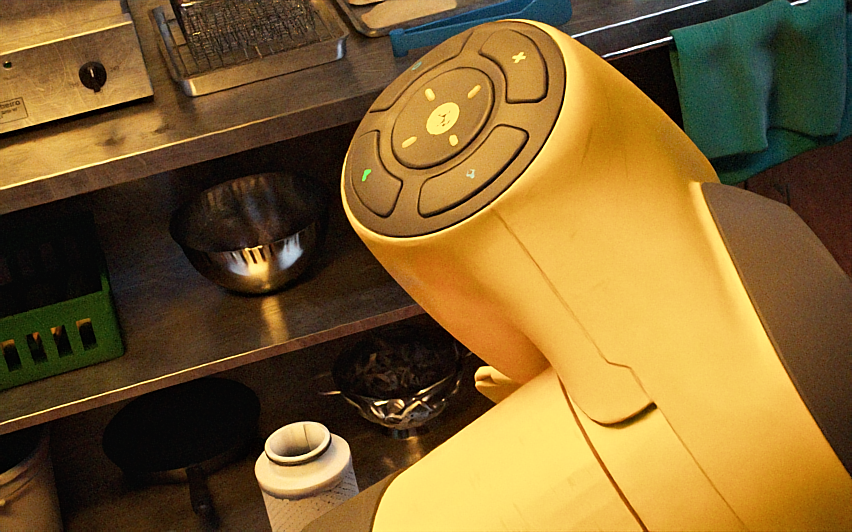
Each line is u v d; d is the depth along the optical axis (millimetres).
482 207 427
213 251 2846
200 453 3051
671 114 2591
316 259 2844
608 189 428
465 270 434
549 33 449
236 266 2676
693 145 492
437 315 473
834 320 419
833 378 409
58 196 2374
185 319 2747
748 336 414
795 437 403
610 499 414
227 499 2927
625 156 435
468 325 467
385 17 2605
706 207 448
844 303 424
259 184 2872
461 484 437
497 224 426
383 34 2580
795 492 404
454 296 451
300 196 2855
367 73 2474
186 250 2712
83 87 2470
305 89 2463
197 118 2439
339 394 3145
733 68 2477
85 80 2450
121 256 2974
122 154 2376
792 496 404
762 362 410
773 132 2592
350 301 2706
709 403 409
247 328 2689
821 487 403
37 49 2430
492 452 438
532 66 439
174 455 3060
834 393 407
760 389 407
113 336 2658
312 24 2581
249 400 3117
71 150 2416
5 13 2437
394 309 2661
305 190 2843
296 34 2568
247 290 2737
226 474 2991
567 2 2485
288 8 2665
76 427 3205
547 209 425
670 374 414
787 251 435
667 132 469
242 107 2446
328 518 466
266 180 2868
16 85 2445
